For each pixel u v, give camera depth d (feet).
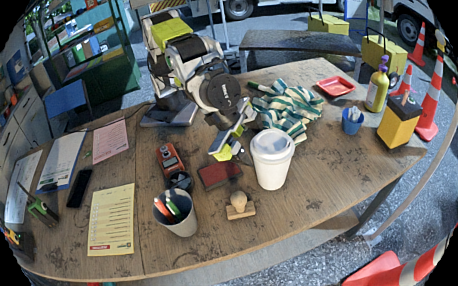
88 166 2.142
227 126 1.376
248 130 2.204
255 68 7.217
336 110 2.254
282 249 2.983
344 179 1.639
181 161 2.027
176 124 2.384
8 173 3.111
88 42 11.347
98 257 1.381
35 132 4.959
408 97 1.511
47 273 1.164
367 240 3.271
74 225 1.604
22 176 2.169
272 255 2.941
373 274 2.637
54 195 1.882
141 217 1.642
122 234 1.527
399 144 1.685
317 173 1.728
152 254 1.406
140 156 2.145
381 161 1.684
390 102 1.553
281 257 2.894
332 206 1.494
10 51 4.196
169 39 1.247
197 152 2.082
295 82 2.740
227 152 1.292
